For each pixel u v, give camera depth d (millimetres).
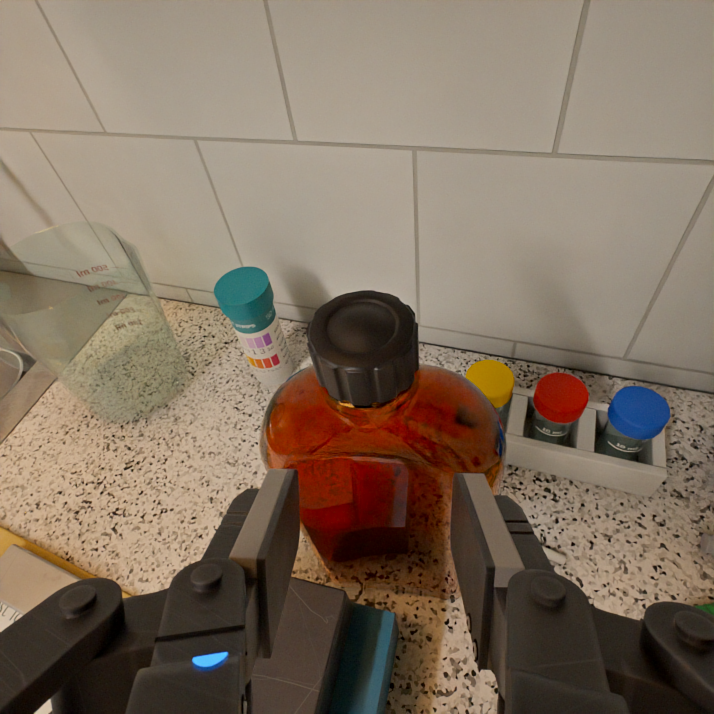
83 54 303
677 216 257
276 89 278
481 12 217
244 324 343
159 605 81
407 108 261
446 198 295
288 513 110
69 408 413
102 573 319
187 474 357
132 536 332
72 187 404
